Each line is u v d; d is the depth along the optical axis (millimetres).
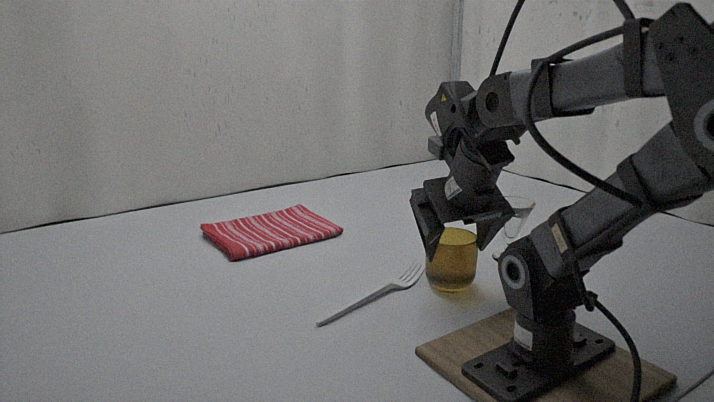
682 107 375
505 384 545
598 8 1193
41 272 857
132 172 1149
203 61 1174
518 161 1457
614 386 557
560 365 565
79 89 1047
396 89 1504
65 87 1036
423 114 1577
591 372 580
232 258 891
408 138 1565
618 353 615
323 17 1317
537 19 1331
